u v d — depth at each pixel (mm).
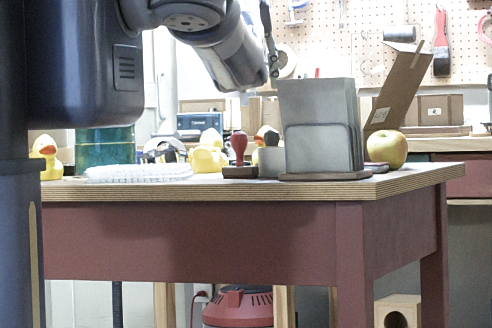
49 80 1516
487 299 4028
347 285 1844
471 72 3991
